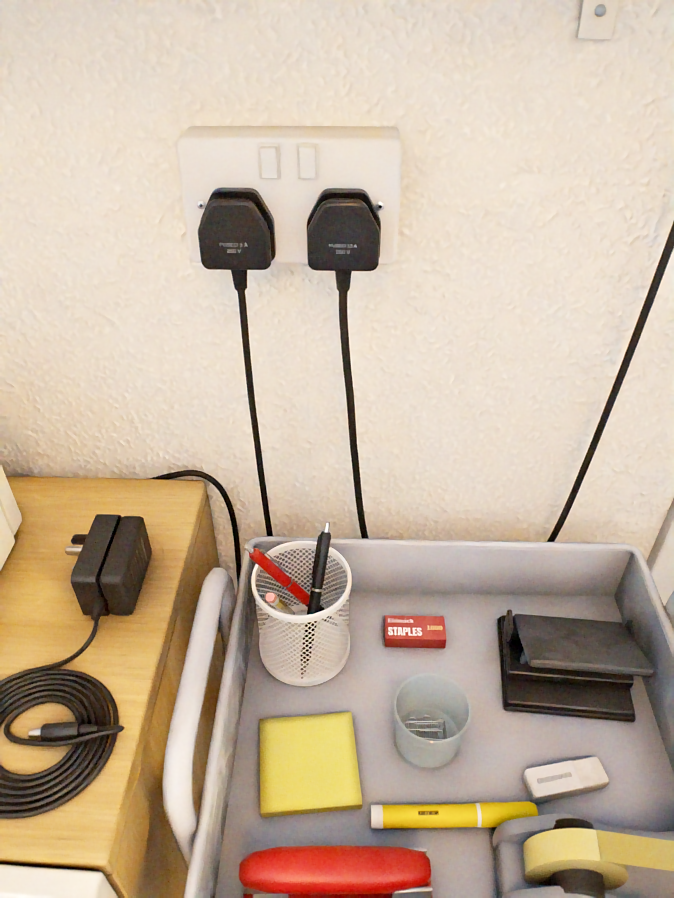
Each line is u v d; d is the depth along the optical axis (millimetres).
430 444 624
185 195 452
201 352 569
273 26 417
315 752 534
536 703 563
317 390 590
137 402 604
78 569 487
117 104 448
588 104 439
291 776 519
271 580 664
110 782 414
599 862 415
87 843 386
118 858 397
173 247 511
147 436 628
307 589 671
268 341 561
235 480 659
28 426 625
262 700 579
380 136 430
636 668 511
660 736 551
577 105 440
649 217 485
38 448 641
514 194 478
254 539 630
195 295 536
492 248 504
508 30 414
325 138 428
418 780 525
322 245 446
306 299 536
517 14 408
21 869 375
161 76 436
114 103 447
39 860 379
